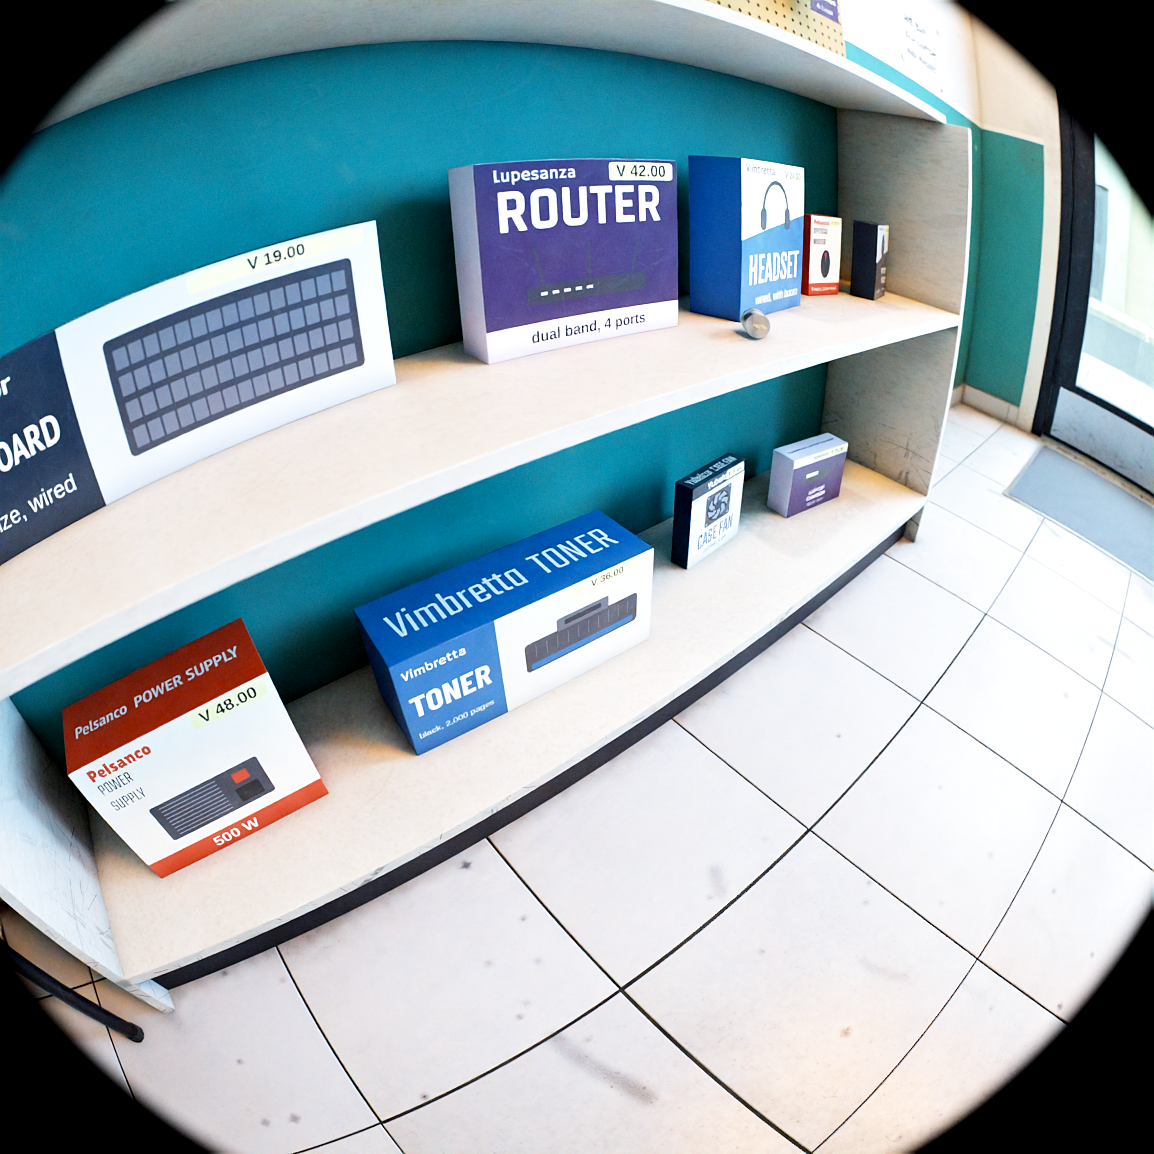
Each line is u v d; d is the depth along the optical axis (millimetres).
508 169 491
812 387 1158
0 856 301
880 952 519
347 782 642
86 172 329
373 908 616
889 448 1115
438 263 610
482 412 488
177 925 468
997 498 1281
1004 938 481
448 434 457
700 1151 362
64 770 549
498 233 522
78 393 361
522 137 584
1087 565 1039
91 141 314
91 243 371
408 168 533
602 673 769
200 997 483
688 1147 368
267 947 552
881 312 808
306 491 400
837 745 772
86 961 358
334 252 462
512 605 662
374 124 485
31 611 303
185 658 532
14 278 329
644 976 544
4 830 332
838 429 1203
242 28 273
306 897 520
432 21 387
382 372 548
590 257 584
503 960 567
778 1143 353
